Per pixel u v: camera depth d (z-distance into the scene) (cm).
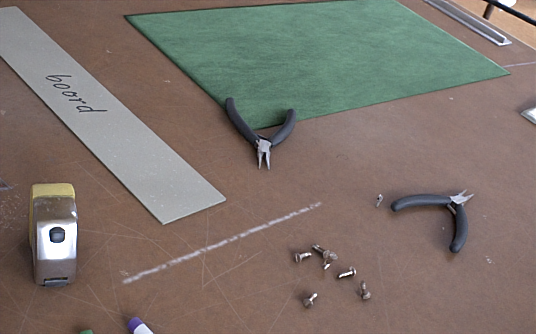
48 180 69.6
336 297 66.3
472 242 79.8
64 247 56.6
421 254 75.4
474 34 143.8
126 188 71.8
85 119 80.0
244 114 90.1
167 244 66.4
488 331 67.5
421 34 133.7
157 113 85.5
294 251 70.4
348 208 79.1
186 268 64.3
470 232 81.4
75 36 97.0
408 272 72.2
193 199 72.8
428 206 83.7
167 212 70.0
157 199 71.3
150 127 82.5
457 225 80.2
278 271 67.3
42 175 70.0
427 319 66.8
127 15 106.5
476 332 67.0
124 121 81.7
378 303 67.0
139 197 70.8
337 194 80.9
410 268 72.8
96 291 59.1
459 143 99.8
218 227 70.5
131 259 63.4
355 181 84.2
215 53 103.0
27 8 100.7
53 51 91.4
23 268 59.0
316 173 83.4
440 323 66.8
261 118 90.5
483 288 73.1
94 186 70.7
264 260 68.1
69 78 86.7
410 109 105.0
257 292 64.1
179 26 107.8
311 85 102.2
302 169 83.4
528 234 84.3
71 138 76.6
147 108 85.9
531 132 109.9
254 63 103.5
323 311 64.2
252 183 78.4
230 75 98.3
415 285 70.7
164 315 58.9
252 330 60.0
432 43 131.1
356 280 69.1
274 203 76.3
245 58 104.1
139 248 64.9
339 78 106.8
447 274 73.6
